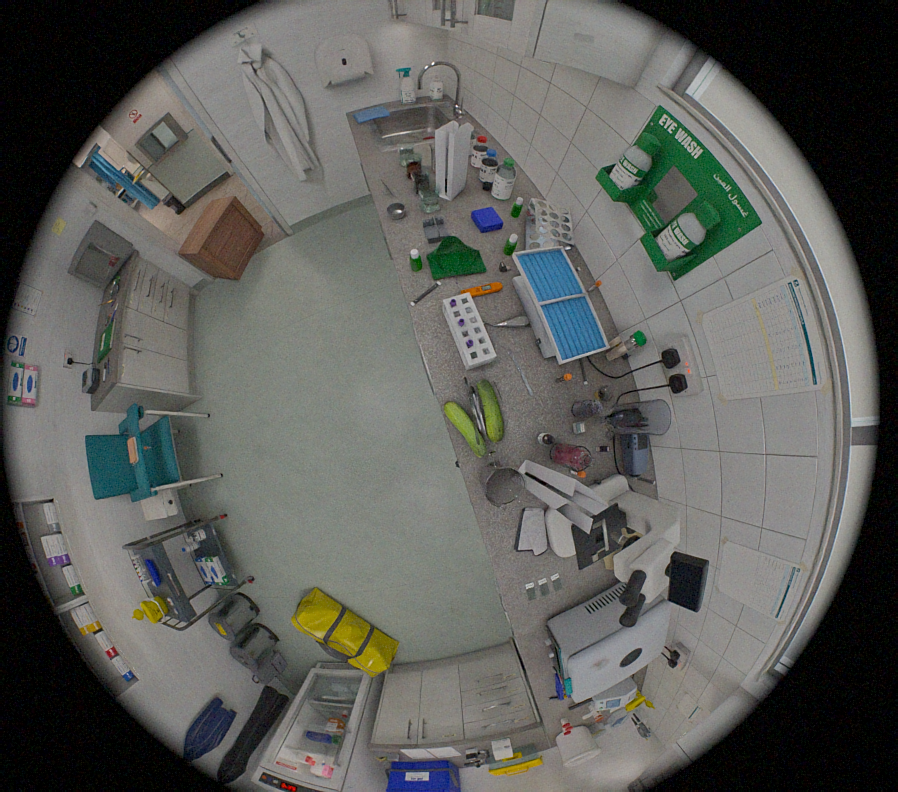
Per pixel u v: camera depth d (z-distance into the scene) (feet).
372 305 5.467
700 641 1.100
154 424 3.663
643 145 0.822
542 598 2.157
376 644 4.244
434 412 5.292
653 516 1.465
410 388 5.328
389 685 3.830
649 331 1.917
